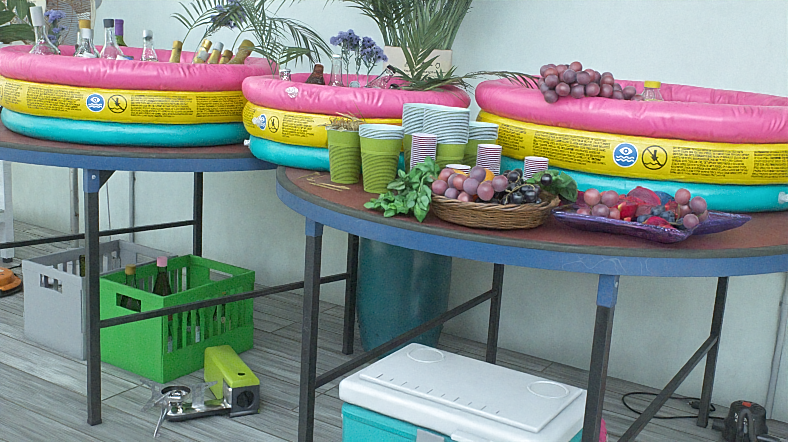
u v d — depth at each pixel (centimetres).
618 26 272.9
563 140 189.6
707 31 259.3
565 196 175.0
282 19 292.6
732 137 180.8
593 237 158.8
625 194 186.4
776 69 251.1
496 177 155.4
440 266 287.3
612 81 188.5
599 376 157.2
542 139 193.1
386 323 287.6
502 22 293.0
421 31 245.4
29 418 237.5
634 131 182.9
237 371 249.9
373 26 319.7
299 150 208.8
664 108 180.3
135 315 238.2
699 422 257.7
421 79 235.4
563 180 167.8
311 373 199.1
